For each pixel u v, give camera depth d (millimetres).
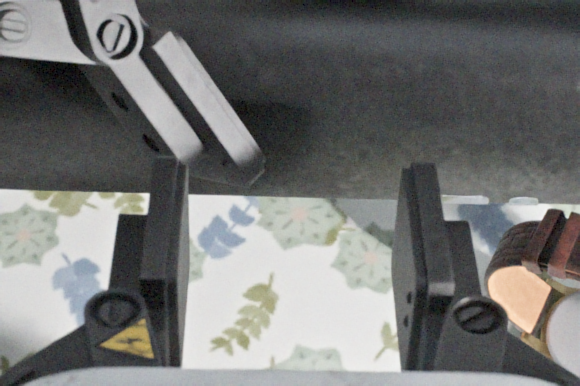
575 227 388
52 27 253
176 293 241
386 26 284
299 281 451
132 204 470
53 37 253
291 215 465
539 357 235
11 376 224
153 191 257
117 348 226
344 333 440
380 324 441
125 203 471
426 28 283
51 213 470
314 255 456
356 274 452
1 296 453
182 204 256
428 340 240
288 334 441
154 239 246
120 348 226
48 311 449
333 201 468
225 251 459
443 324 234
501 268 401
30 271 458
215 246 460
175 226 251
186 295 274
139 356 225
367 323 442
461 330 233
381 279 450
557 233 390
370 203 466
